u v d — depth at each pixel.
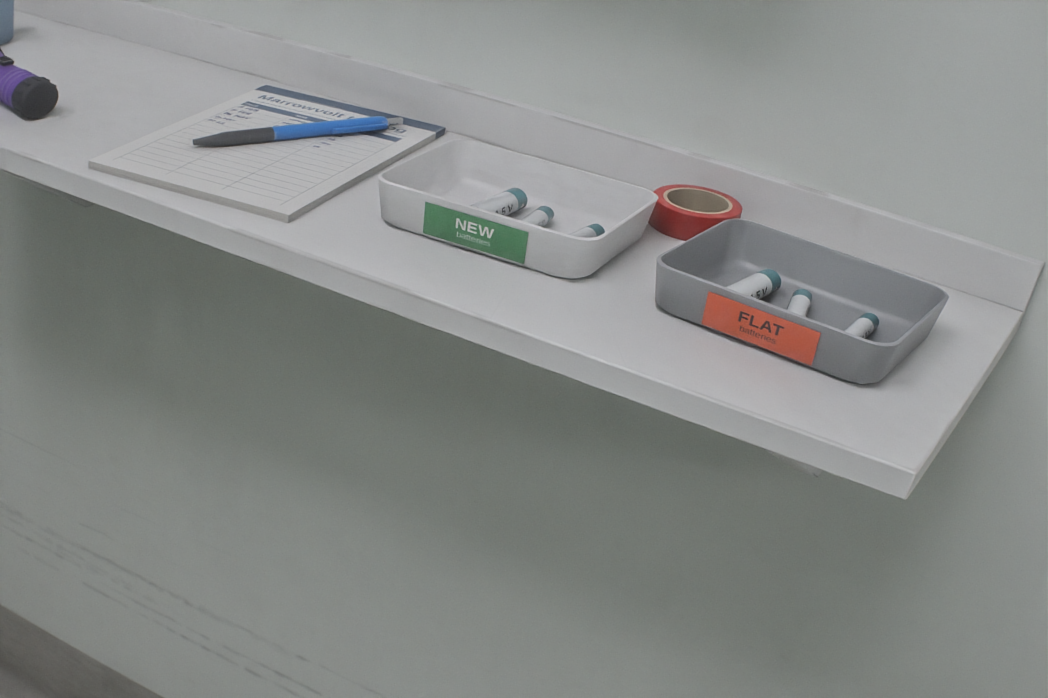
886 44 0.756
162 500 1.260
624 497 0.992
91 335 1.206
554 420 0.992
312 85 0.954
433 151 0.801
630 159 0.861
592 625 1.064
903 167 0.785
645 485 0.978
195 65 0.983
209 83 0.950
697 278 0.687
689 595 1.004
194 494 1.232
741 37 0.797
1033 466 0.826
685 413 0.652
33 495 1.368
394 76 0.918
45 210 1.164
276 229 0.746
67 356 1.236
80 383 1.244
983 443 0.836
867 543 0.910
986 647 0.899
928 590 0.902
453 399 1.030
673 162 0.847
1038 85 0.724
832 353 0.664
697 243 0.737
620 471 0.984
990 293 0.784
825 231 0.818
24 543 1.419
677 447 0.951
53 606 1.448
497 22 0.871
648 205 0.766
